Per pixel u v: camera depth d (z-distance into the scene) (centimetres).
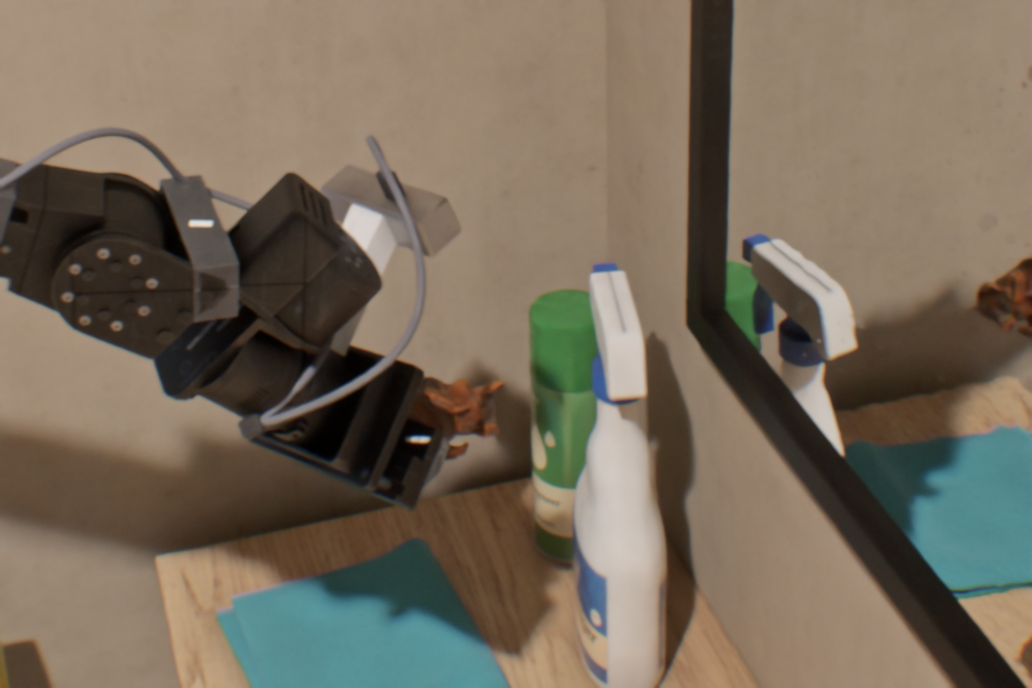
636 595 113.9
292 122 125.8
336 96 125.9
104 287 88.4
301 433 94.9
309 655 121.1
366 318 133.6
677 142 118.7
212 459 134.7
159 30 120.6
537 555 130.9
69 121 121.4
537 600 126.6
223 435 134.2
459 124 129.3
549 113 131.0
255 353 92.0
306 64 124.4
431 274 133.6
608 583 113.9
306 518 139.1
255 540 134.0
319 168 127.7
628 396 109.5
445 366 137.1
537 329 123.2
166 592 129.3
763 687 117.9
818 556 105.8
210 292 89.2
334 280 90.8
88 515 133.8
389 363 91.1
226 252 90.2
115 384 130.1
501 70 128.6
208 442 134.1
